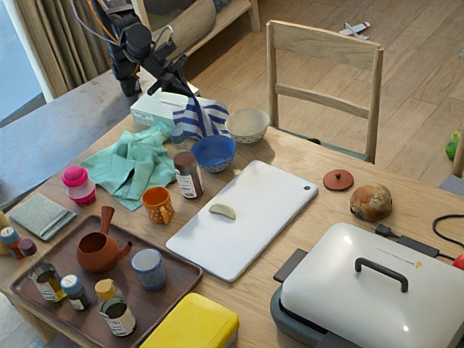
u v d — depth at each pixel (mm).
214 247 1463
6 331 2310
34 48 2655
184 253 1461
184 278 1422
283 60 3237
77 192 1575
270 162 1652
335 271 1221
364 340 1152
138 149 1666
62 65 2905
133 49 1602
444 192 1513
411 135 2755
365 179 1572
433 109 2852
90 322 1372
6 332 2307
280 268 1351
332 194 1551
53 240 1556
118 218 1581
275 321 1265
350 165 1611
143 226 1553
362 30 3335
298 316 1236
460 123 2770
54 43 2824
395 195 1525
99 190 1656
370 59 1843
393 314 1143
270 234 1469
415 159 2655
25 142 1926
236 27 3496
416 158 2658
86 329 1361
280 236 1481
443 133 2740
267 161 1656
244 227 1493
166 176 1637
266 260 1439
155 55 1652
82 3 2826
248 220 1506
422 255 1226
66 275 1468
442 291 1165
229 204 1548
